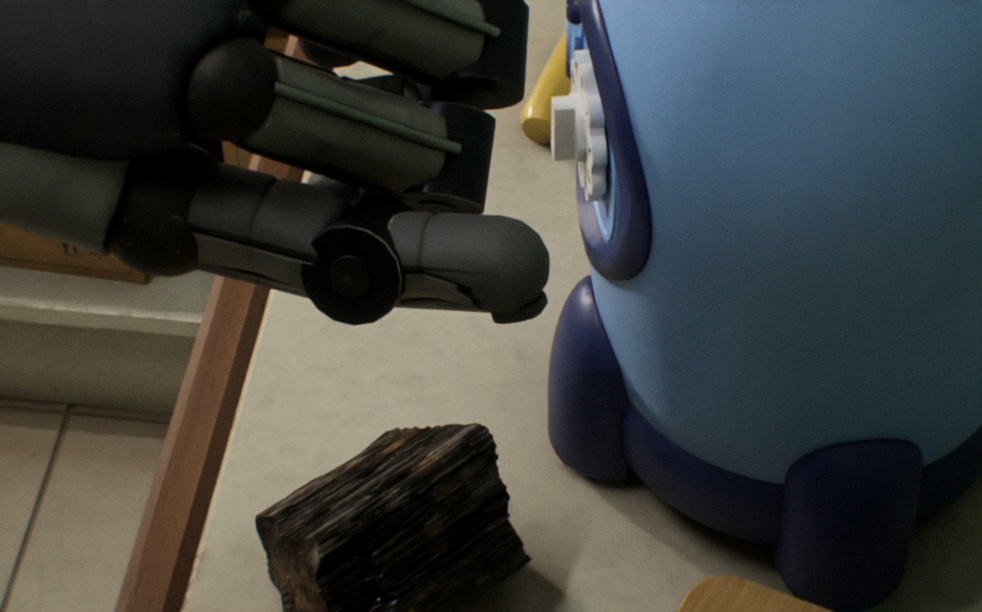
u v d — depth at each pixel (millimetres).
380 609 597
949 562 638
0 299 1785
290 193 384
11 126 373
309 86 377
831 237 533
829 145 521
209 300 715
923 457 607
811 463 593
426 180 394
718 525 628
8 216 386
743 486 613
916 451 596
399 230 380
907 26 513
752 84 522
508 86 402
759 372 572
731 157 530
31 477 1847
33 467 1854
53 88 367
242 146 377
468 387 685
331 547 586
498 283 375
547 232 729
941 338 563
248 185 384
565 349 631
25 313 1787
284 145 379
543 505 654
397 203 390
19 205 383
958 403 591
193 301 1780
